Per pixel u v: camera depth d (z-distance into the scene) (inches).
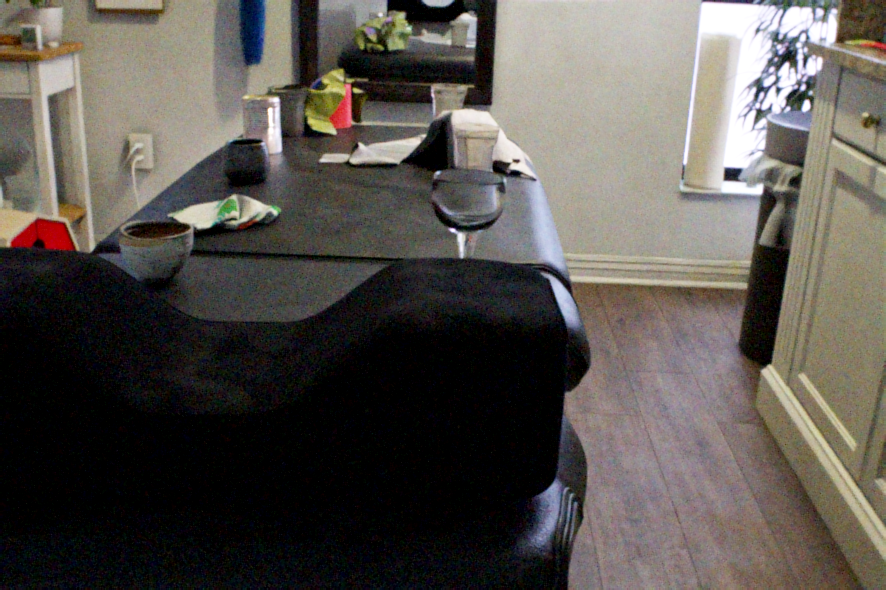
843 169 78.43
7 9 122.57
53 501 29.40
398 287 30.75
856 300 75.57
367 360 27.96
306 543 28.18
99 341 29.47
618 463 85.50
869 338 72.80
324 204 61.86
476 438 28.41
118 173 129.75
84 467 28.51
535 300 30.18
